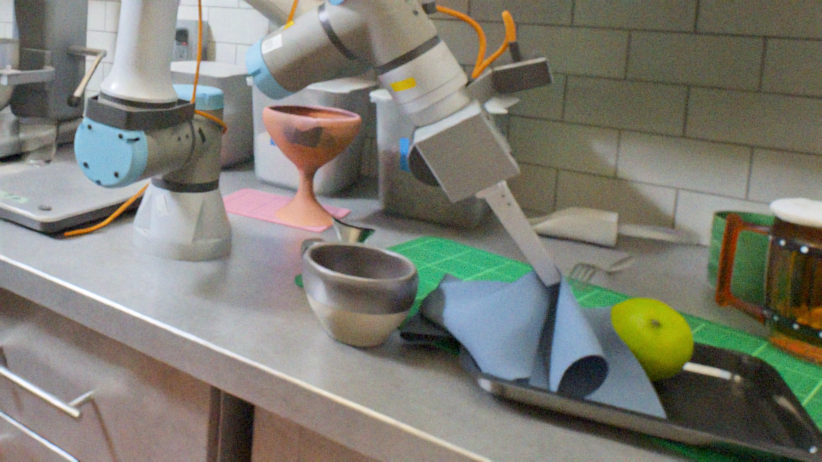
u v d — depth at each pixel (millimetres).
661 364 615
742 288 840
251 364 661
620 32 1089
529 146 1175
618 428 578
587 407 573
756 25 987
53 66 1501
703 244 1035
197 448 730
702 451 547
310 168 1060
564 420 587
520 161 1185
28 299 863
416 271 694
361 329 680
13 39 1480
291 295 810
